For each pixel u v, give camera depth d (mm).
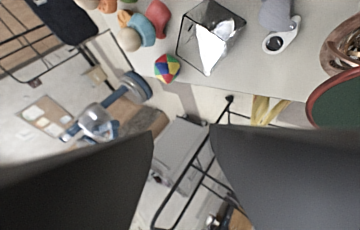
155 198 2284
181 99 2043
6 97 2454
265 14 191
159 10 290
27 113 2700
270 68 258
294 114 1123
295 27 182
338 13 166
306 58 215
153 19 296
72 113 3271
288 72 245
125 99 3740
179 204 2120
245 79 306
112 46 2165
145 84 2284
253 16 218
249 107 1358
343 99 105
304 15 184
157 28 307
